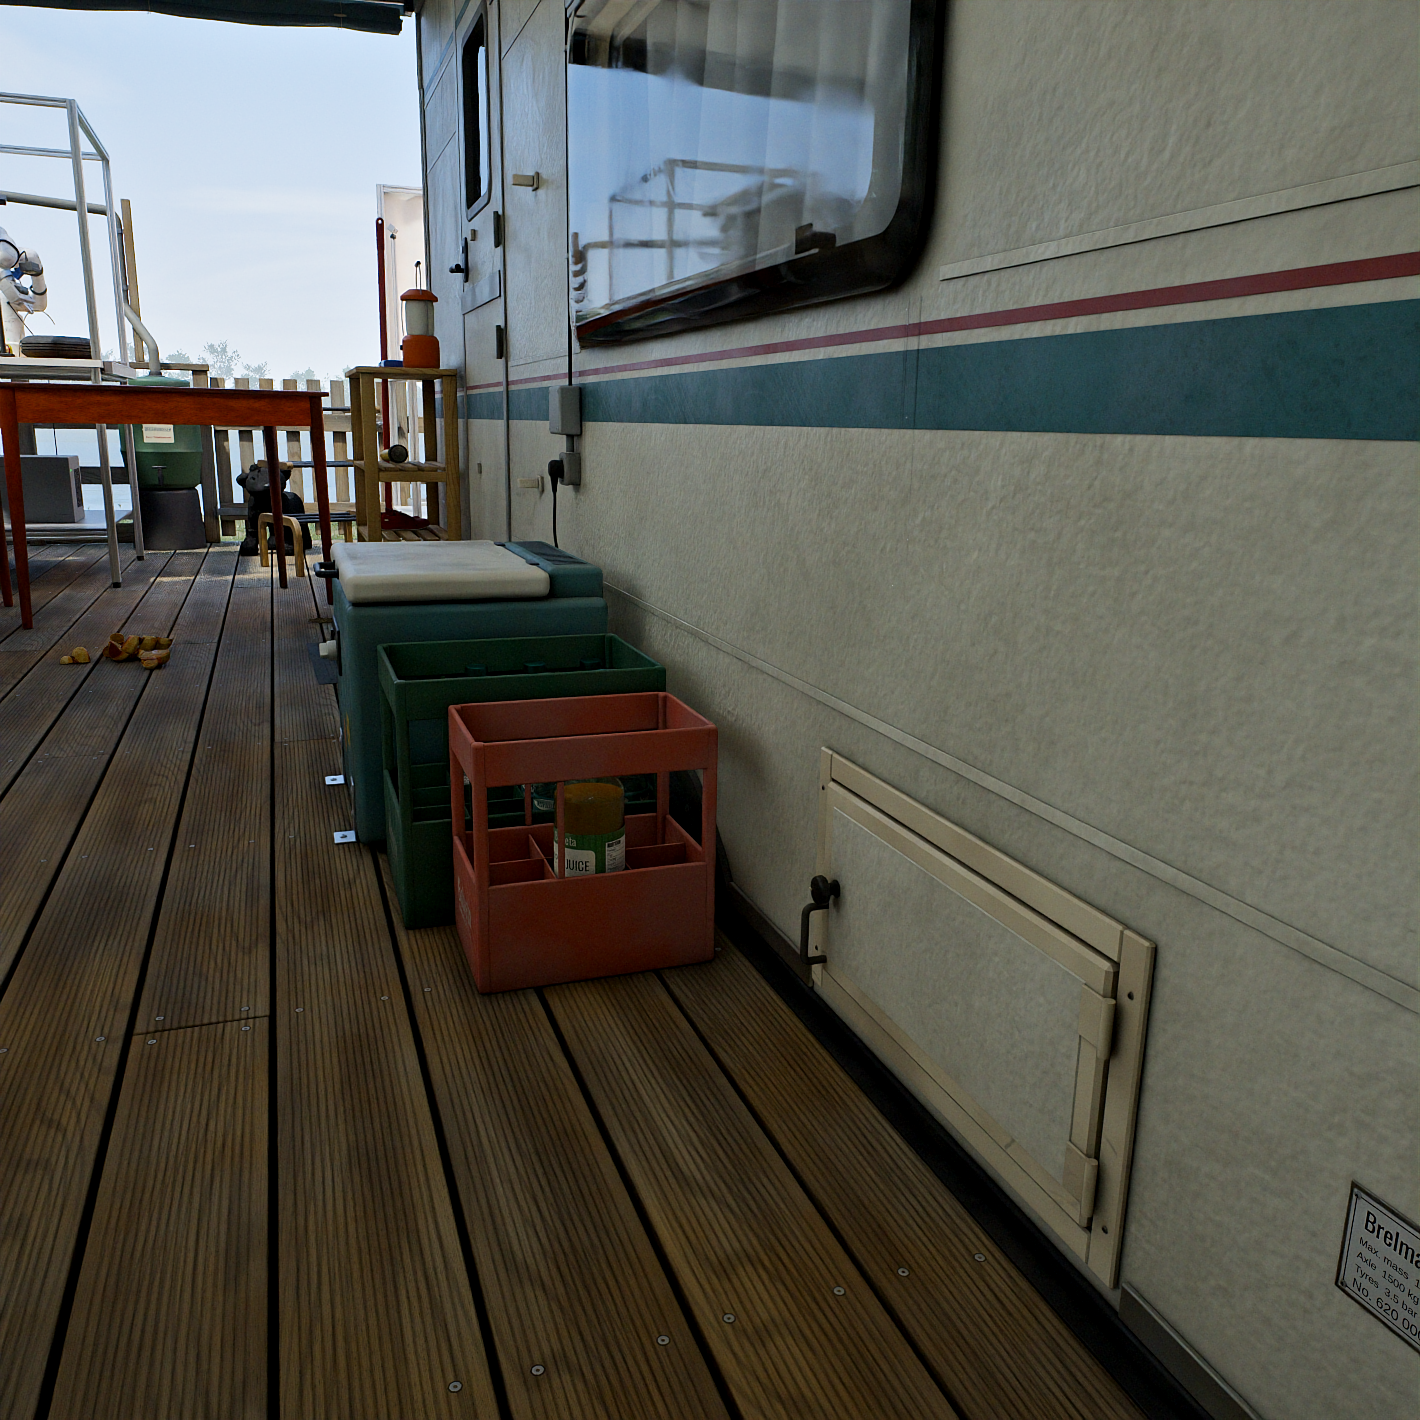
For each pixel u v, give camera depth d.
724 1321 0.882
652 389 1.793
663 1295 0.906
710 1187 1.037
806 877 1.364
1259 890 0.719
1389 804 0.629
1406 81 0.593
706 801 1.415
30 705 2.681
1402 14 0.593
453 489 3.608
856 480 1.183
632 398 1.895
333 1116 1.131
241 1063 1.220
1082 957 0.865
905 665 1.113
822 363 1.237
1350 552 0.642
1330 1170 0.681
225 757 2.306
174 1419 0.787
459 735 1.390
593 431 2.141
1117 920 0.846
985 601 0.979
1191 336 0.741
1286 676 0.689
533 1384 0.820
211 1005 1.339
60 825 1.908
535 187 2.427
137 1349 0.846
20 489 3.522
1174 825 0.785
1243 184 0.695
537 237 2.472
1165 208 0.756
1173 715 0.779
